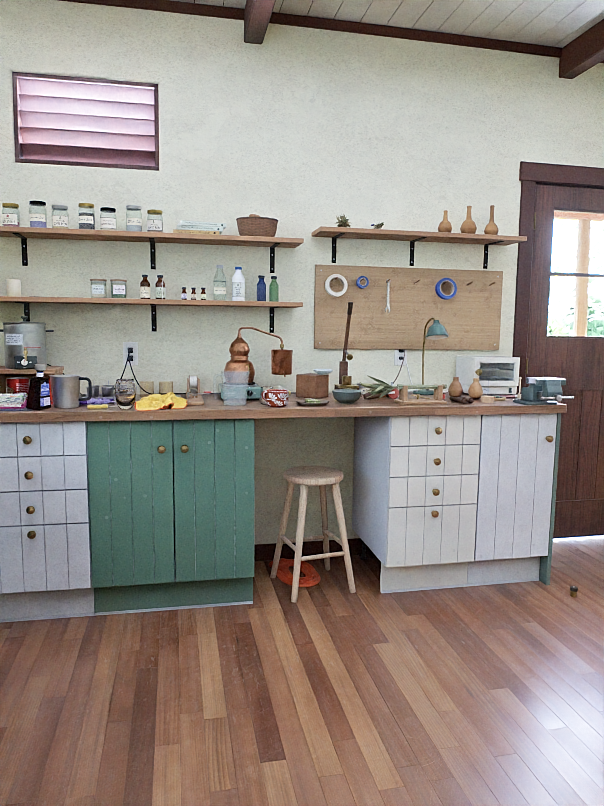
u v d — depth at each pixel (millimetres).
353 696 2124
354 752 1842
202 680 2207
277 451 3297
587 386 3638
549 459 2982
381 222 3122
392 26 3127
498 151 3342
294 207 3155
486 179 3348
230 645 2454
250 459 2678
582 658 2385
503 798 1664
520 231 3409
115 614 2700
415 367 3399
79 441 2521
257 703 2077
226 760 1799
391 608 2799
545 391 2800
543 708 2066
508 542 2992
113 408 2572
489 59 3268
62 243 2951
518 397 3123
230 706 2058
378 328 3305
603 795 1676
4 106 2825
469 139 3300
